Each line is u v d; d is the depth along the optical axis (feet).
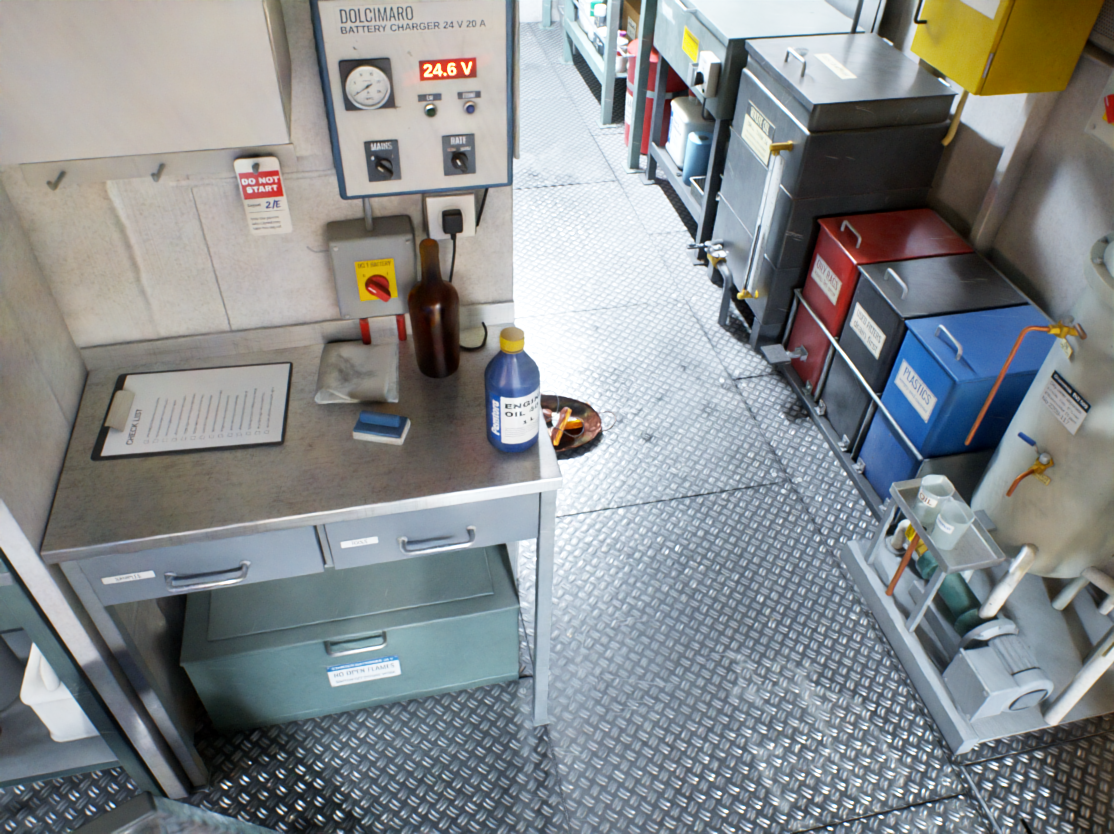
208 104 3.476
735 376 9.805
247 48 3.364
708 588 7.631
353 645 6.095
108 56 3.275
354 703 6.630
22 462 4.199
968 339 7.318
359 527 4.648
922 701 6.891
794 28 9.729
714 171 10.666
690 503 8.367
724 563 7.839
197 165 4.534
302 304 5.289
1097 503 6.119
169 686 6.060
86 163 4.401
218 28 3.293
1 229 4.304
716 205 11.255
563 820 6.120
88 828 3.601
